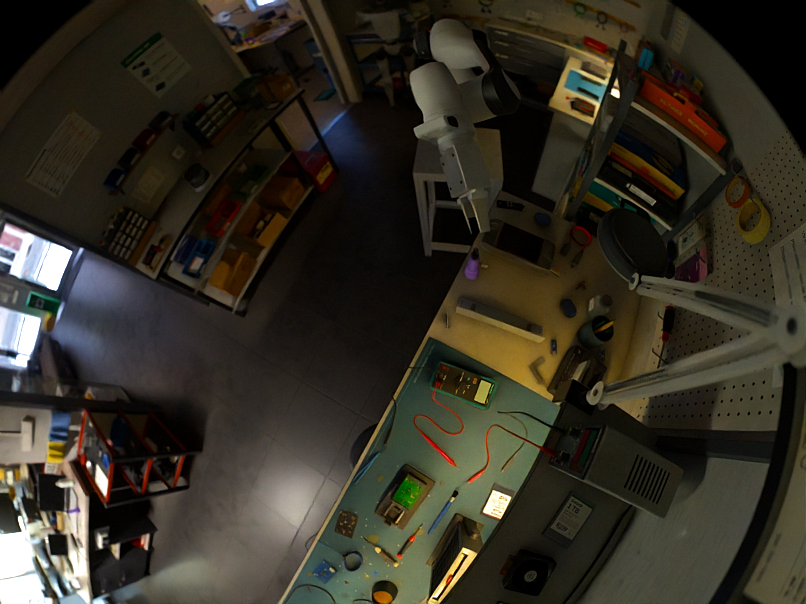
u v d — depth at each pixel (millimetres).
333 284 1928
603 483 316
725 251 280
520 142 1755
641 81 214
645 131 455
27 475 1632
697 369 178
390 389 1783
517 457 774
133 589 2178
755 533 61
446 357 842
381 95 2087
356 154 2030
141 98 675
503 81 305
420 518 811
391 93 1815
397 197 1905
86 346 2671
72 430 1299
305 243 2013
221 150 1225
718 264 310
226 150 1212
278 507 1860
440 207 1723
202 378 2091
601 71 817
